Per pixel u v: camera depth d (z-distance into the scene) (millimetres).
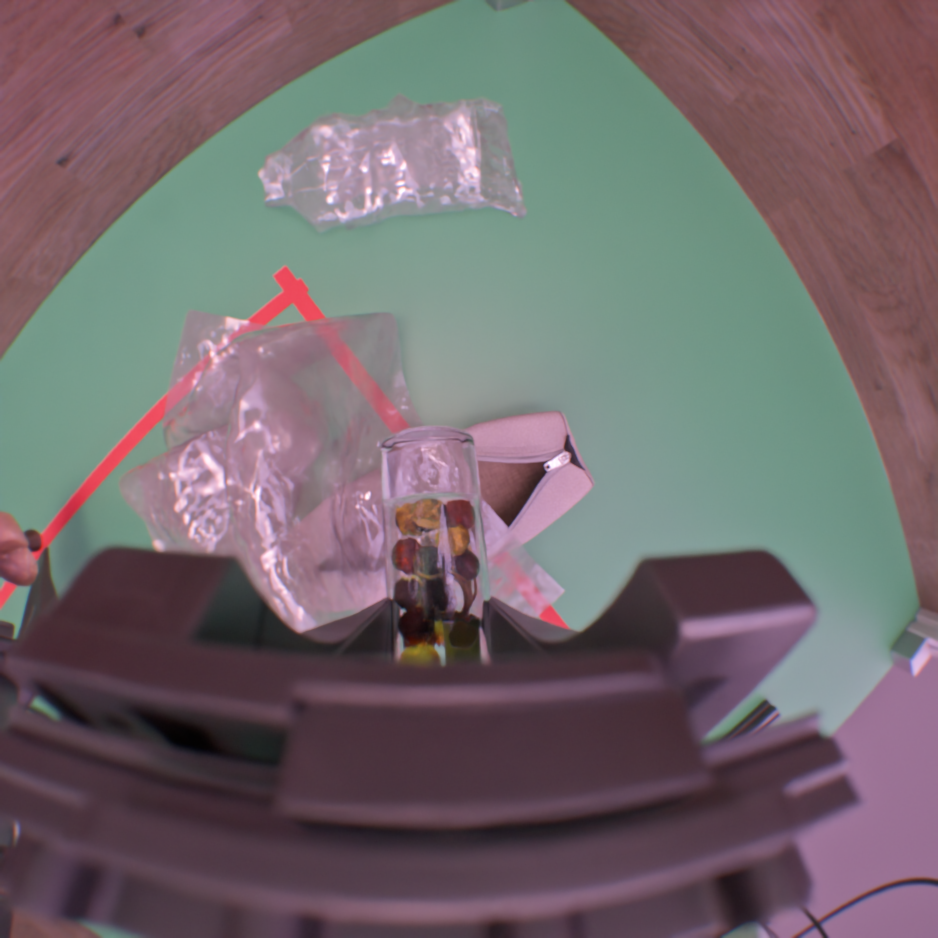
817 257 274
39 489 269
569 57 273
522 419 256
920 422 264
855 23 123
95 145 187
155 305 267
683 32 217
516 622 98
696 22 202
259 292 274
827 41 144
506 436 254
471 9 261
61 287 256
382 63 262
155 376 272
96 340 264
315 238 274
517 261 287
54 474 270
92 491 274
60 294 256
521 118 276
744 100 227
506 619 104
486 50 267
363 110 266
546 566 308
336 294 279
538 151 280
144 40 149
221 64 202
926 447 269
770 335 308
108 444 273
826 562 334
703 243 296
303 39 224
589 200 287
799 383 314
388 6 234
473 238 283
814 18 139
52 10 98
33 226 196
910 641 342
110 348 266
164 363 272
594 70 275
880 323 254
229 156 260
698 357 304
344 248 277
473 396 293
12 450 263
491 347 291
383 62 262
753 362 309
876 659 358
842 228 235
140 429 274
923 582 340
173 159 249
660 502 311
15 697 156
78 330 262
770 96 207
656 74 270
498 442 252
